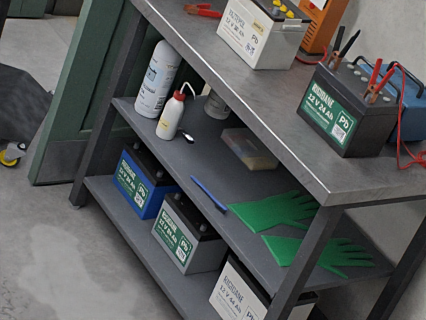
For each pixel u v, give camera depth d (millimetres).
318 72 2515
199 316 2861
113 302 3001
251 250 2672
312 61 2864
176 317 3046
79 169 3242
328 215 2400
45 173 3310
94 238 3217
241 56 2732
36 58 4024
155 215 3160
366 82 2509
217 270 3066
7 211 3174
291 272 2508
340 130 2465
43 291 2933
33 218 3191
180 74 3401
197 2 2938
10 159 3337
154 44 3248
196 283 2978
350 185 2375
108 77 3224
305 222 2878
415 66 2807
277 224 2814
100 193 3178
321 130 2515
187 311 2861
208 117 3179
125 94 3313
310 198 2982
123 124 3395
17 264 2989
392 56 2868
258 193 2916
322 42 2912
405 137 2636
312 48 2904
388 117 2466
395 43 2857
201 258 2983
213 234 2943
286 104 2603
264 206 2861
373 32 2918
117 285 3070
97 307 2958
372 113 2417
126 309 2996
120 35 3143
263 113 2517
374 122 2446
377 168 2492
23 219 3170
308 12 2896
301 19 2681
